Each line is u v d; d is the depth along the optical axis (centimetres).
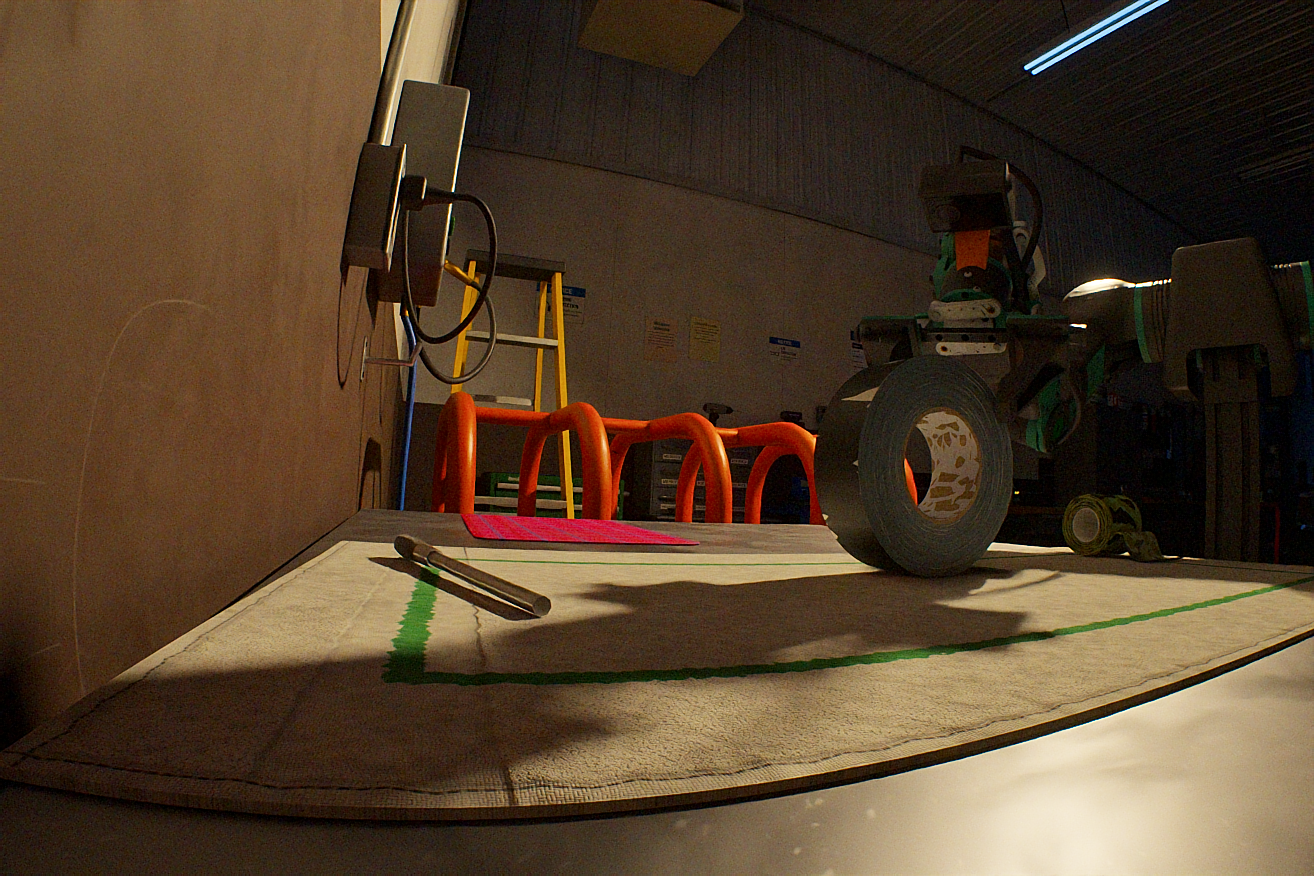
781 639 20.6
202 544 21.1
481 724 11.7
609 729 12.0
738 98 431.3
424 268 80.6
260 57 20.1
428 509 340.6
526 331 366.9
